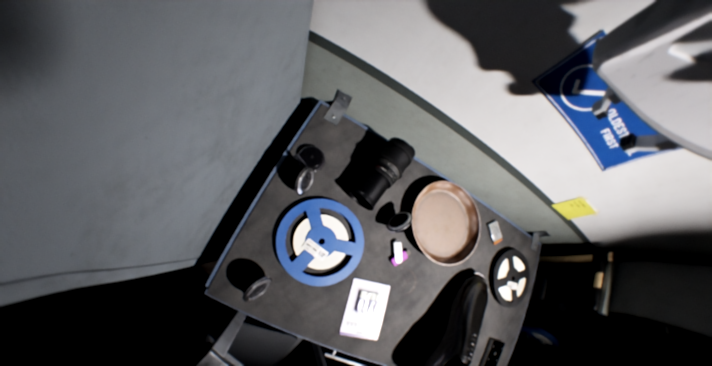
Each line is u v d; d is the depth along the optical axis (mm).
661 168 232
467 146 460
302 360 1207
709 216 263
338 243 444
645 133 208
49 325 786
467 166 520
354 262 446
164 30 114
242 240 405
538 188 460
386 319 453
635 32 106
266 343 905
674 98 117
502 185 518
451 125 429
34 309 784
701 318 305
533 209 538
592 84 212
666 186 249
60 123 77
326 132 496
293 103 508
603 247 495
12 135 66
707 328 299
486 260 558
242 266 396
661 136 148
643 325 394
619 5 142
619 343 1105
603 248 499
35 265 90
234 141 329
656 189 261
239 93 267
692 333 313
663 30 97
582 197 399
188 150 227
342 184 483
